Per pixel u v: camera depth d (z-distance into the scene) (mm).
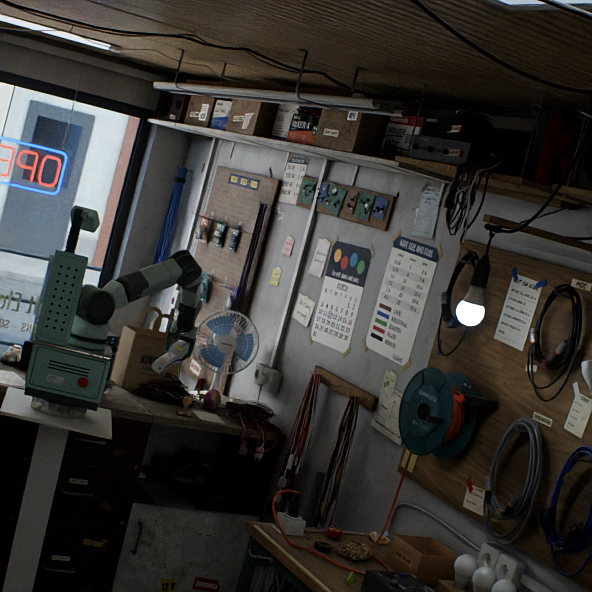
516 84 3062
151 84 5869
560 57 2475
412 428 3551
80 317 3765
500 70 2900
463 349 3623
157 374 4674
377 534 3728
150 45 4670
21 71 5563
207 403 4625
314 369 4420
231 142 5554
